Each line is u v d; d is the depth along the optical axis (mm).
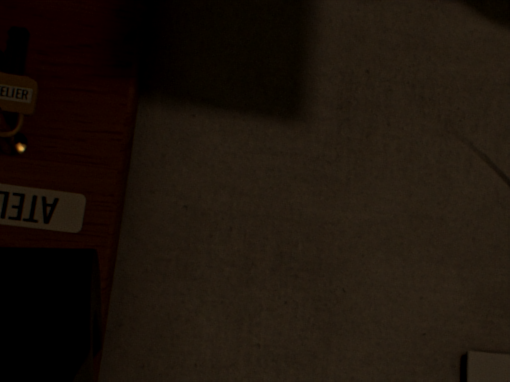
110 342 506
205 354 513
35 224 494
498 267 561
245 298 527
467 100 592
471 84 596
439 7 609
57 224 496
